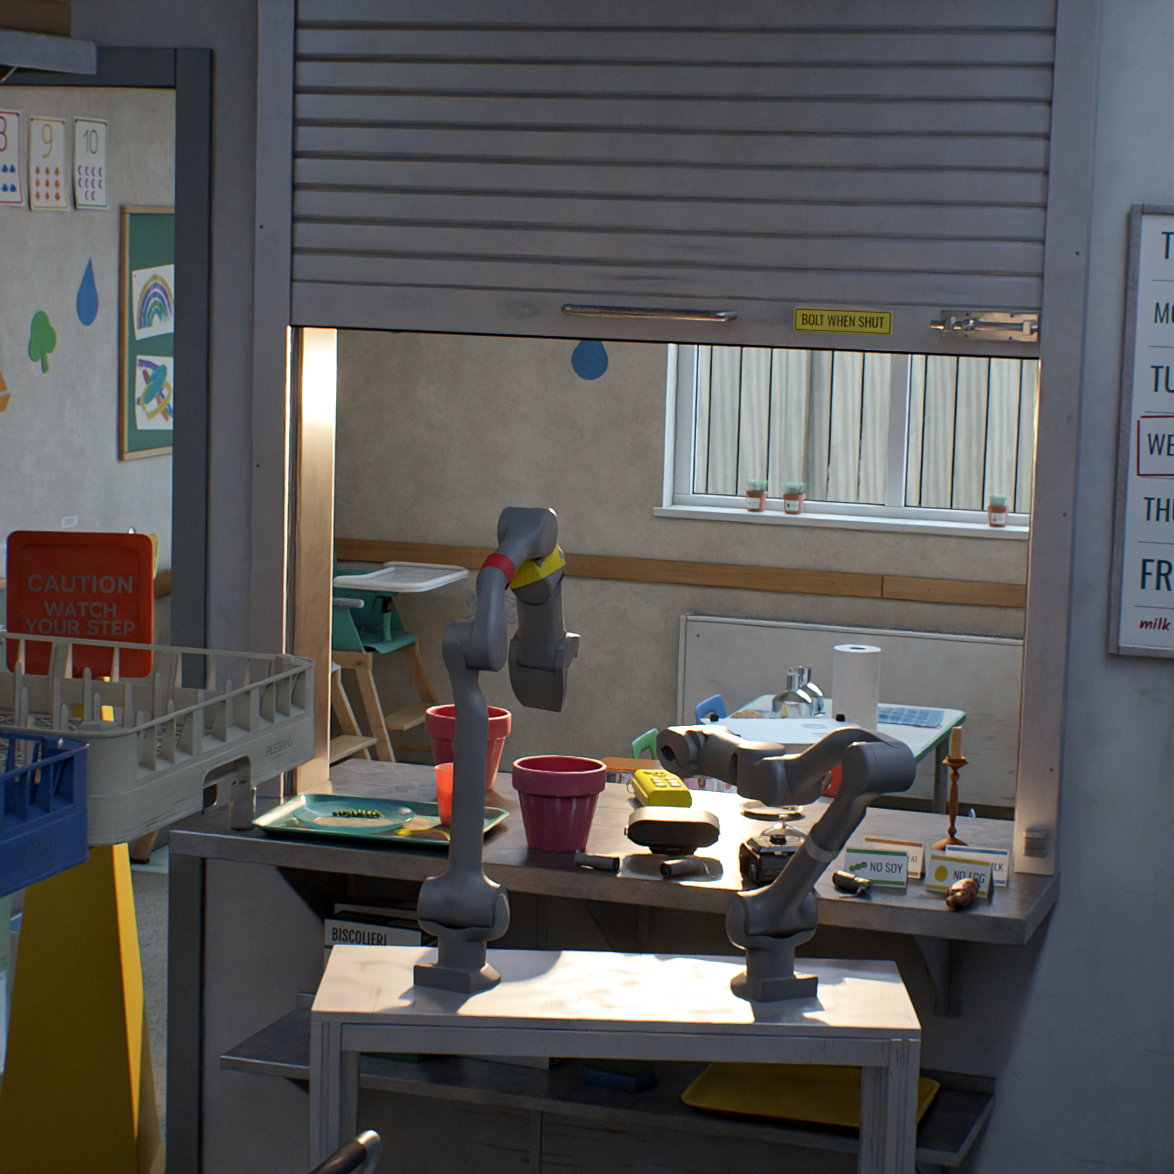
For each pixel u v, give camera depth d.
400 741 9.027
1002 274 4.108
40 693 3.136
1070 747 4.185
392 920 4.375
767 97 4.189
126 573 4.885
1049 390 4.091
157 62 4.510
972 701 8.298
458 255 4.369
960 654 8.293
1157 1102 4.205
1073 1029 4.233
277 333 4.465
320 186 4.429
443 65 4.339
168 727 2.702
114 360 7.727
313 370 4.539
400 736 9.025
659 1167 4.470
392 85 4.369
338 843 4.250
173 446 4.579
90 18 4.551
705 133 4.223
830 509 8.602
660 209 4.256
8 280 7.154
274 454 4.491
